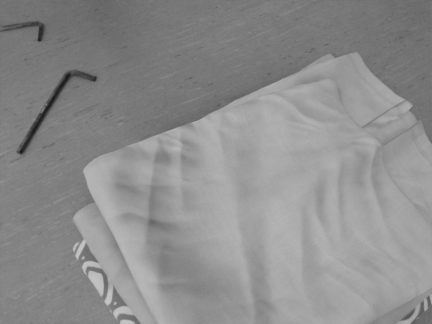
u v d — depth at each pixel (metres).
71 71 0.501
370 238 0.417
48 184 0.446
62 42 0.527
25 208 0.433
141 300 0.371
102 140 0.472
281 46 0.543
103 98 0.495
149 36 0.537
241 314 0.379
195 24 0.550
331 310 0.366
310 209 0.421
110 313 0.396
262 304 0.386
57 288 0.402
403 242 0.413
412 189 0.454
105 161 0.421
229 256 0.404
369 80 0.521
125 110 0.490
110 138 0.474
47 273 0.407
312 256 0.408
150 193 0.418
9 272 0.404
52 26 0.537
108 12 0.552
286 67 0.530
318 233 0.418
